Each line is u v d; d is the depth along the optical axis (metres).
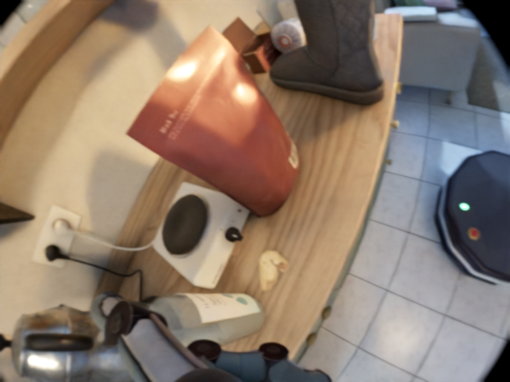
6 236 0.257
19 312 0.285
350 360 0.731
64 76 0.270
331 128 0.311
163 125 0.155
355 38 0.195
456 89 0.709
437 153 0.836
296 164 0.293
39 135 0.273
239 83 0.193
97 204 0.410
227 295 0.225
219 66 0.181
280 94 0.420
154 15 0.344
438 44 0.577
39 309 0.328
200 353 0.066
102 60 0.313
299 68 0.323
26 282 0.300
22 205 0.277
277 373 0.062
